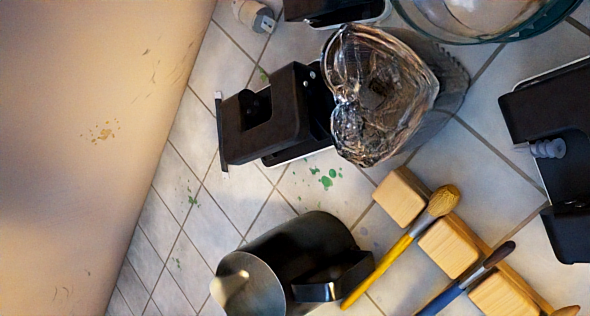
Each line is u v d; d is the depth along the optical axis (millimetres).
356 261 410
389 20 366
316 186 456
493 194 337
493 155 331
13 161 476
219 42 514
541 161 299
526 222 324
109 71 475
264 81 477
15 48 388
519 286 324
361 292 427
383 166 398
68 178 553
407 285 405
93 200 620
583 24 278
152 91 542
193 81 561
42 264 649
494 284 324
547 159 297
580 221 252
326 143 421
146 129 586
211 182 577
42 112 456
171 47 510
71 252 677
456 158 351
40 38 396
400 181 361
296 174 472
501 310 325
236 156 425
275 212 505
